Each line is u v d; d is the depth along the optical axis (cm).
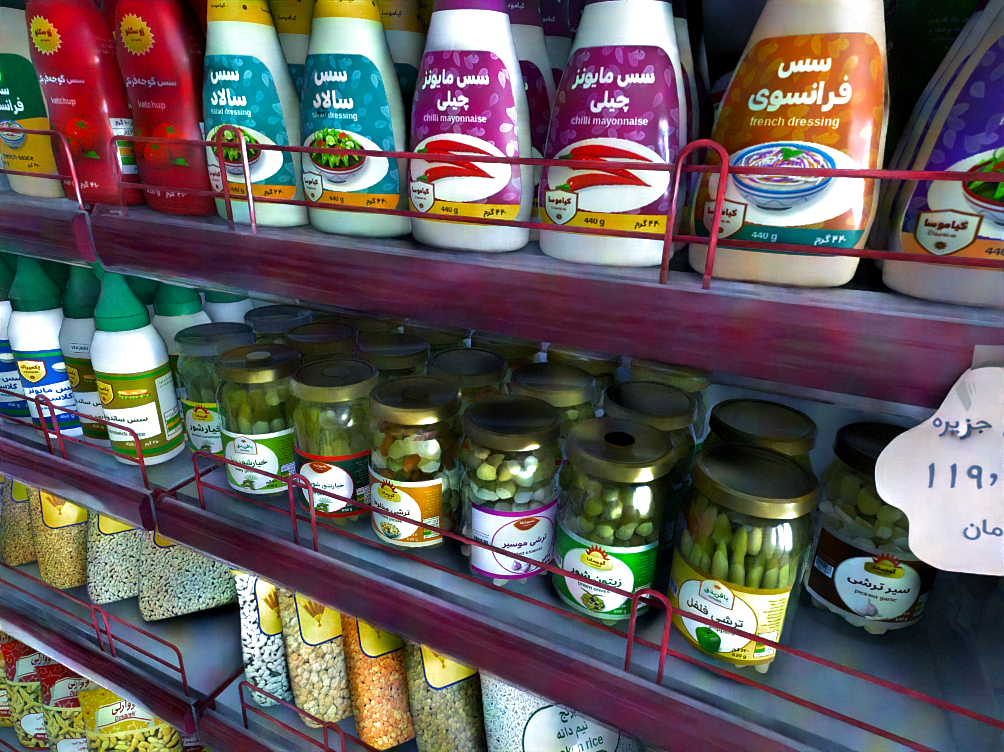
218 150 45.0
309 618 70.0
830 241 31.7
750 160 31.8
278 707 73.7
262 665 71.3
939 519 26.5
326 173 44.0
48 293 69.1
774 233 32.3
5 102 57.7
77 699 107.4
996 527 25.8
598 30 33.6
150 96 49.6
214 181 48.9
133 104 50.8
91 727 103.0
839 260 32.1
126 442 66.9
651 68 33.3
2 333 72.2
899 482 27.1
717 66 50.9
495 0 36.4
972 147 28.3
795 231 31.9
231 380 56.3
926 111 33.9
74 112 53.8
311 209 46.2
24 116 57.6
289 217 48.2
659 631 47.4
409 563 54.0
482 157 36.5
